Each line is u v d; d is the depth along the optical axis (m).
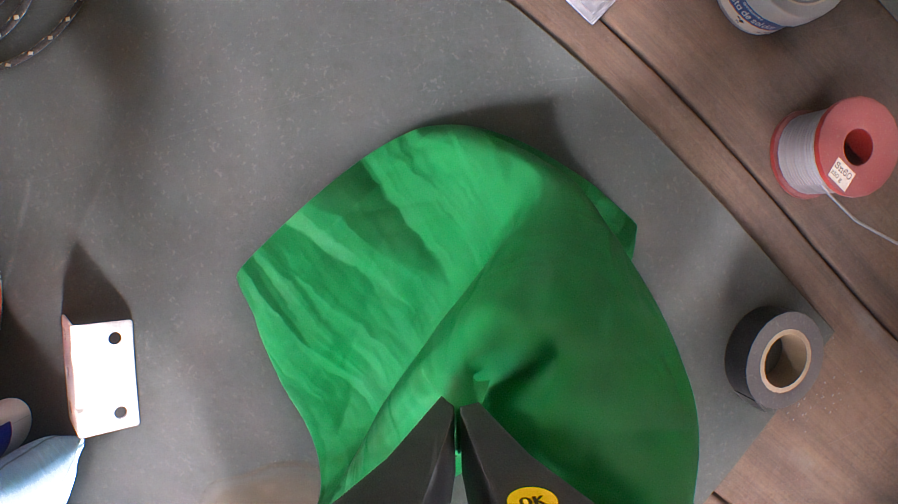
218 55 0.206
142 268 0.212
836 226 0.248
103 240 0.209
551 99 0.222
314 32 0.209
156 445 0.221
